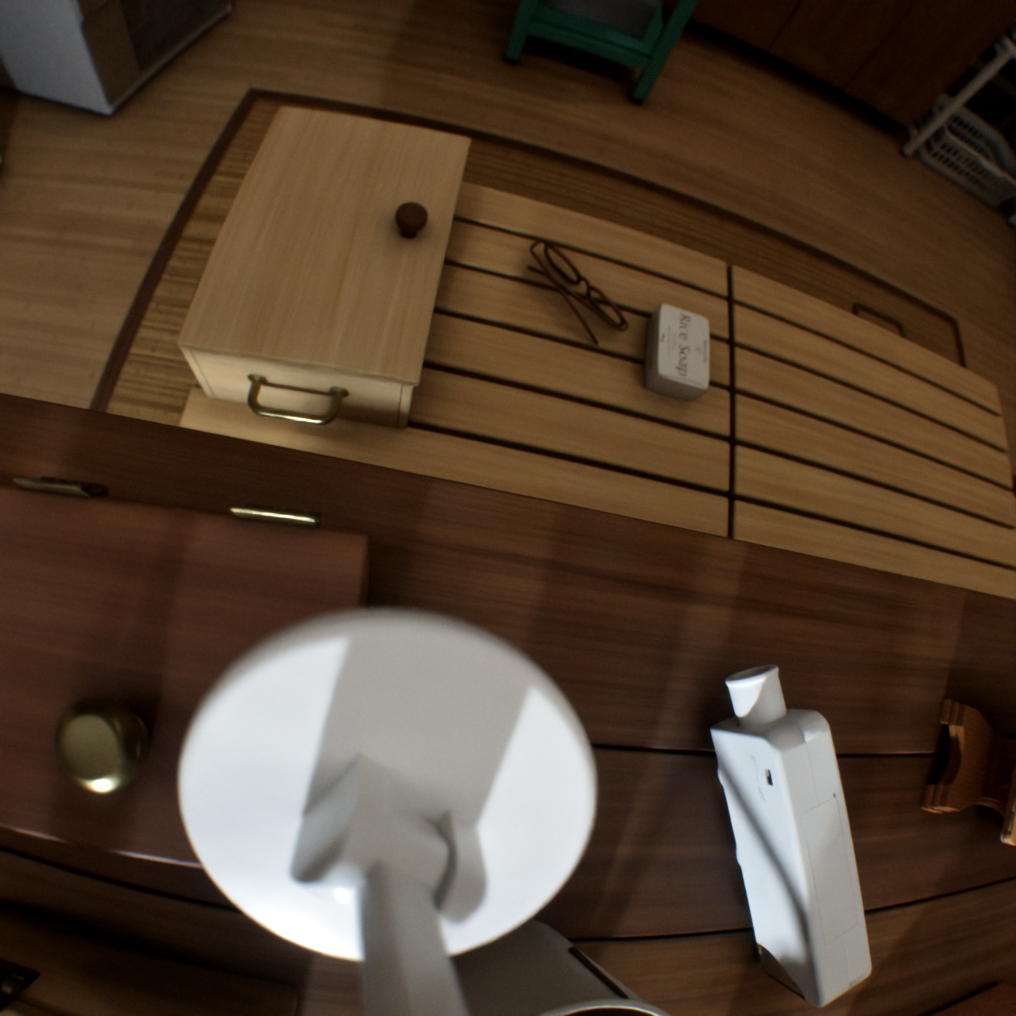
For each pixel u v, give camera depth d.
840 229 1.441
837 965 0.165
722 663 0.232
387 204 0.474
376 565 0.209
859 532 0.643
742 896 0.210
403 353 0.443
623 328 0.587
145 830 0.120
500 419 0.563
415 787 0.084
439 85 1.217
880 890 0.225
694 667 0.229
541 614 0.219
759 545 0.250
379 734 0.082
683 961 0.197
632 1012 0.147
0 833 0.150
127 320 0.909
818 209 1.438
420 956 0.053
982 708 0.265
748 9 1.377
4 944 0.121
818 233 1.406
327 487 0.211
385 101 1.166
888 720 0.247
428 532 0.217
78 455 0.189
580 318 0.589
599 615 0.225
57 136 0.952
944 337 1.454
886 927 0.221
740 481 0.615
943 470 0.712
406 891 0.065
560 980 0.133
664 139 1.347
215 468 0.202
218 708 0.077
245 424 0.502
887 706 0.249
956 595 0.277
